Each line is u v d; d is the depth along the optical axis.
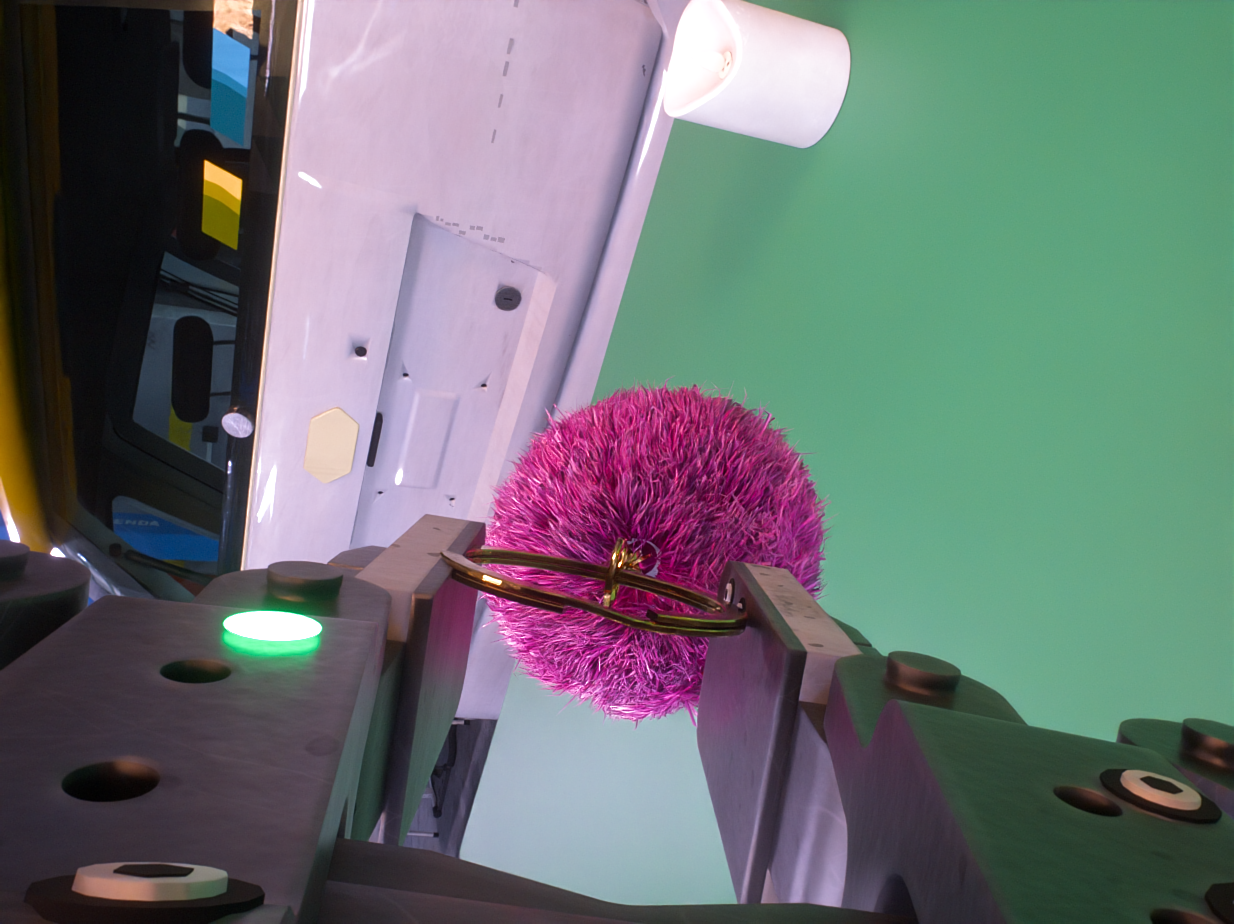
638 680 0.127
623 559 0.110
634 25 1.091
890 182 0.552
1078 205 0.424
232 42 1.031
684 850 0.721
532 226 1.191
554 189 1.169
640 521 0.128
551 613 0.126
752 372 0.684
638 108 1.138
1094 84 0.421
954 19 0.512
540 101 1.107
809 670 0.075
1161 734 0.064
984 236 0.477
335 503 1.409
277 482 1.378
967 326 0.483
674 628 0.078
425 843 5.652
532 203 1.173
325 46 1.034
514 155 1.134
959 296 0.491
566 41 1.081
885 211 0.554
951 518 0.483
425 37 1.043
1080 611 0.406
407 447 1.404
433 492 1.479
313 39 1.030
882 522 0.534
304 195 1.117
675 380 0.804
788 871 0.070
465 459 1.447
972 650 0.462
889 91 0.560
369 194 1.121
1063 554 0.416
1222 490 0.352
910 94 0.541
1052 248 0.436
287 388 1.276
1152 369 0.383
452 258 1.225
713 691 0.104
